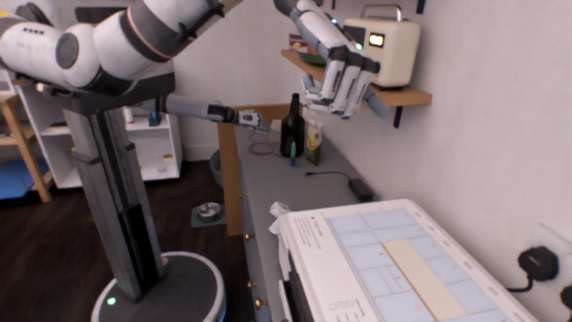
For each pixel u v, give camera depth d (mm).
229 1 333
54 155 2262
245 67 2620
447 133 685
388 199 961
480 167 605
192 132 2792
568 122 445
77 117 871
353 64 276
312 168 1151
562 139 455
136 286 1213
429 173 758
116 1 683
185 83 2577
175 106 1098
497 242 582
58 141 2335
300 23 285
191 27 352
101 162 971
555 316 488
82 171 974
